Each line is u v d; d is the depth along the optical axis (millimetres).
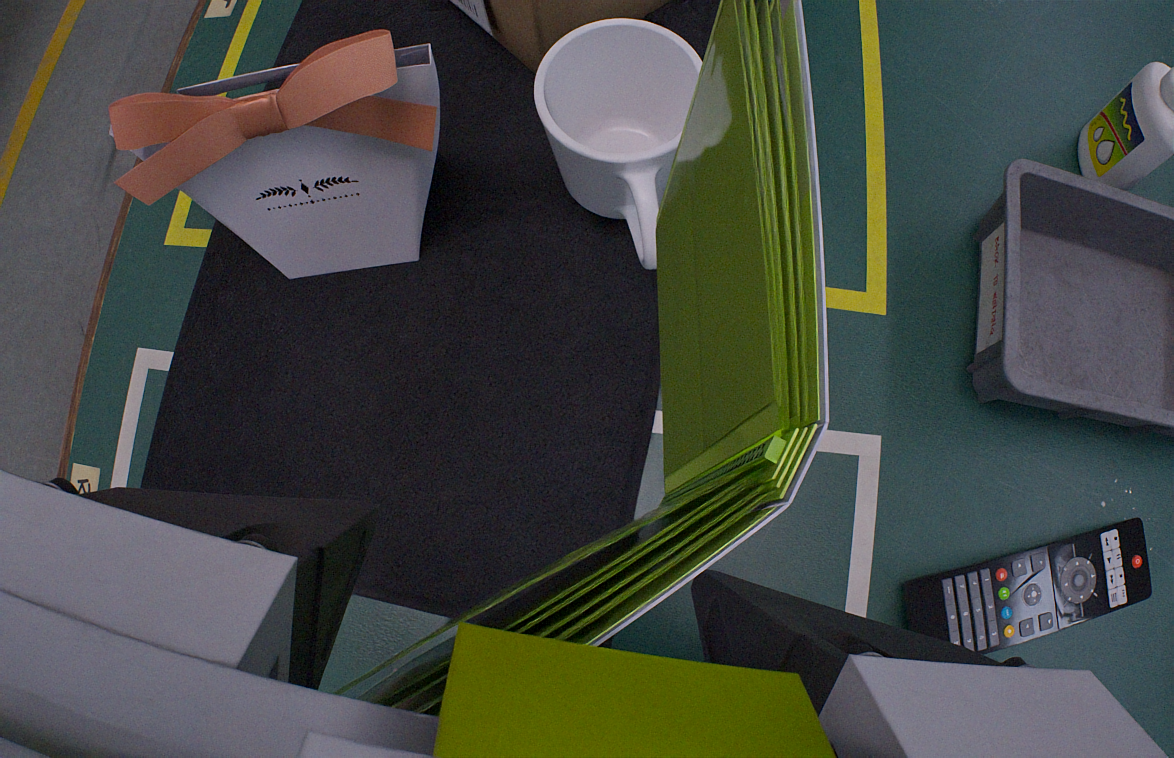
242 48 475
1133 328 400
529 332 416
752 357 146
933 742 68
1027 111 437
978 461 392
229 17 483
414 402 410
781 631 103
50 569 60
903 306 412
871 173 430
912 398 401
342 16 471
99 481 414
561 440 402
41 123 1363
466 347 416
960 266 416
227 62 473
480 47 458
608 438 401
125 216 452
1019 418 395
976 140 433
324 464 406
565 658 54
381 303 424
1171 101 323
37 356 1241
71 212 1304
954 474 391
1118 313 403
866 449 396
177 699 50
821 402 130
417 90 313
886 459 395
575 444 402
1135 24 452
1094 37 449
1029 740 70
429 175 375
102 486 413
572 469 399
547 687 50
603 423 403
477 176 437
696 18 455
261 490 404
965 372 403
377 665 385
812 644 92
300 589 80
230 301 430
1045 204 385
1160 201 419
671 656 379
